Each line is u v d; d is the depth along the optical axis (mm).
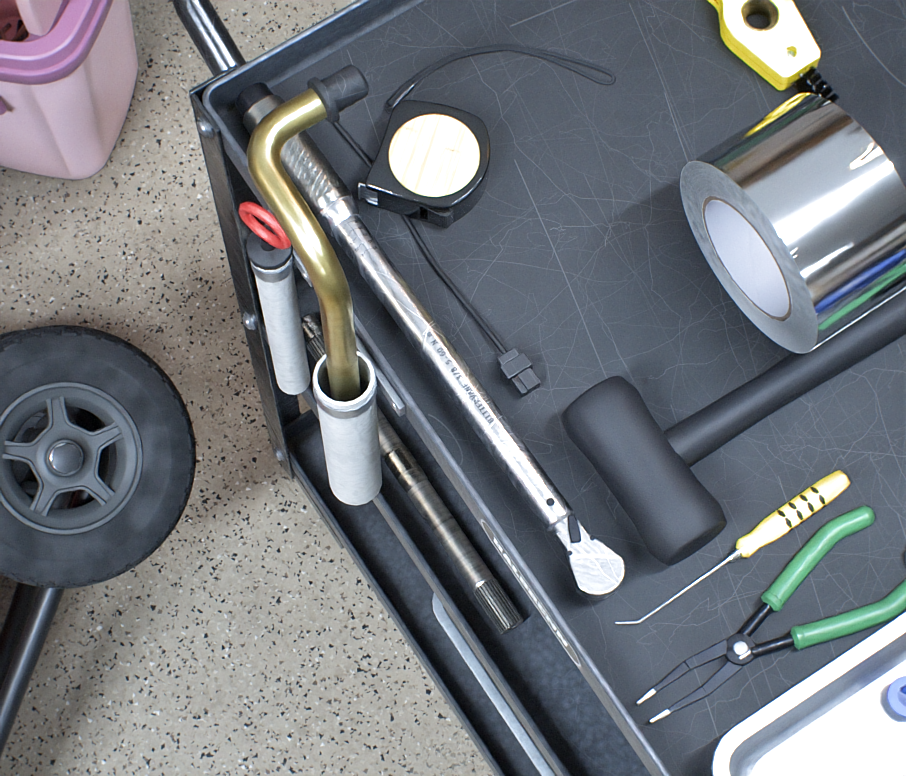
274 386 1715
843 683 1188
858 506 1232
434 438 1211
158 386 1699
